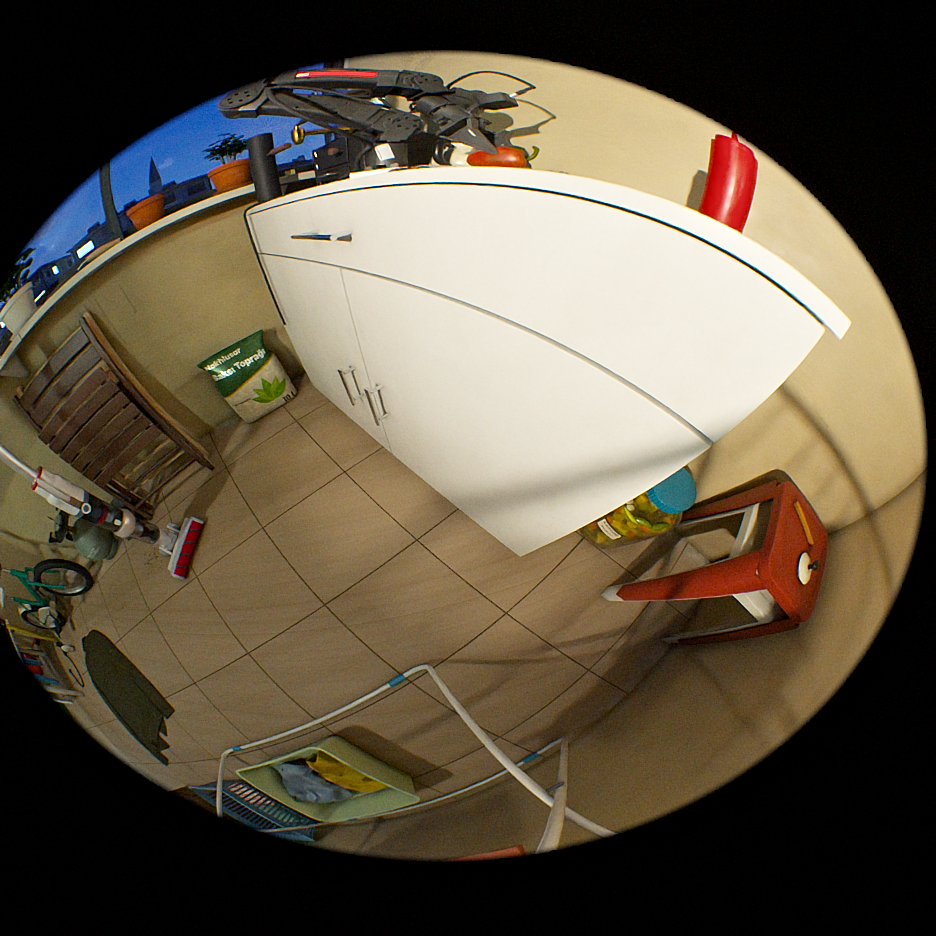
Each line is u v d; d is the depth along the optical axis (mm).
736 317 92
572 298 170
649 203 76
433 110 117
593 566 732
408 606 684
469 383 341
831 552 212
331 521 815
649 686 446
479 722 477
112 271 285
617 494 281
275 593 683
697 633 470
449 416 439
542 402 275
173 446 899
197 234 413
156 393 707
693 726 179
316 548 767
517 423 330
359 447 958
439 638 634
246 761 267
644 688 453
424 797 262
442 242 200
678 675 401
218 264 555
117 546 686
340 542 780
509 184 118
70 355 307
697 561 704
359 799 220
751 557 289
